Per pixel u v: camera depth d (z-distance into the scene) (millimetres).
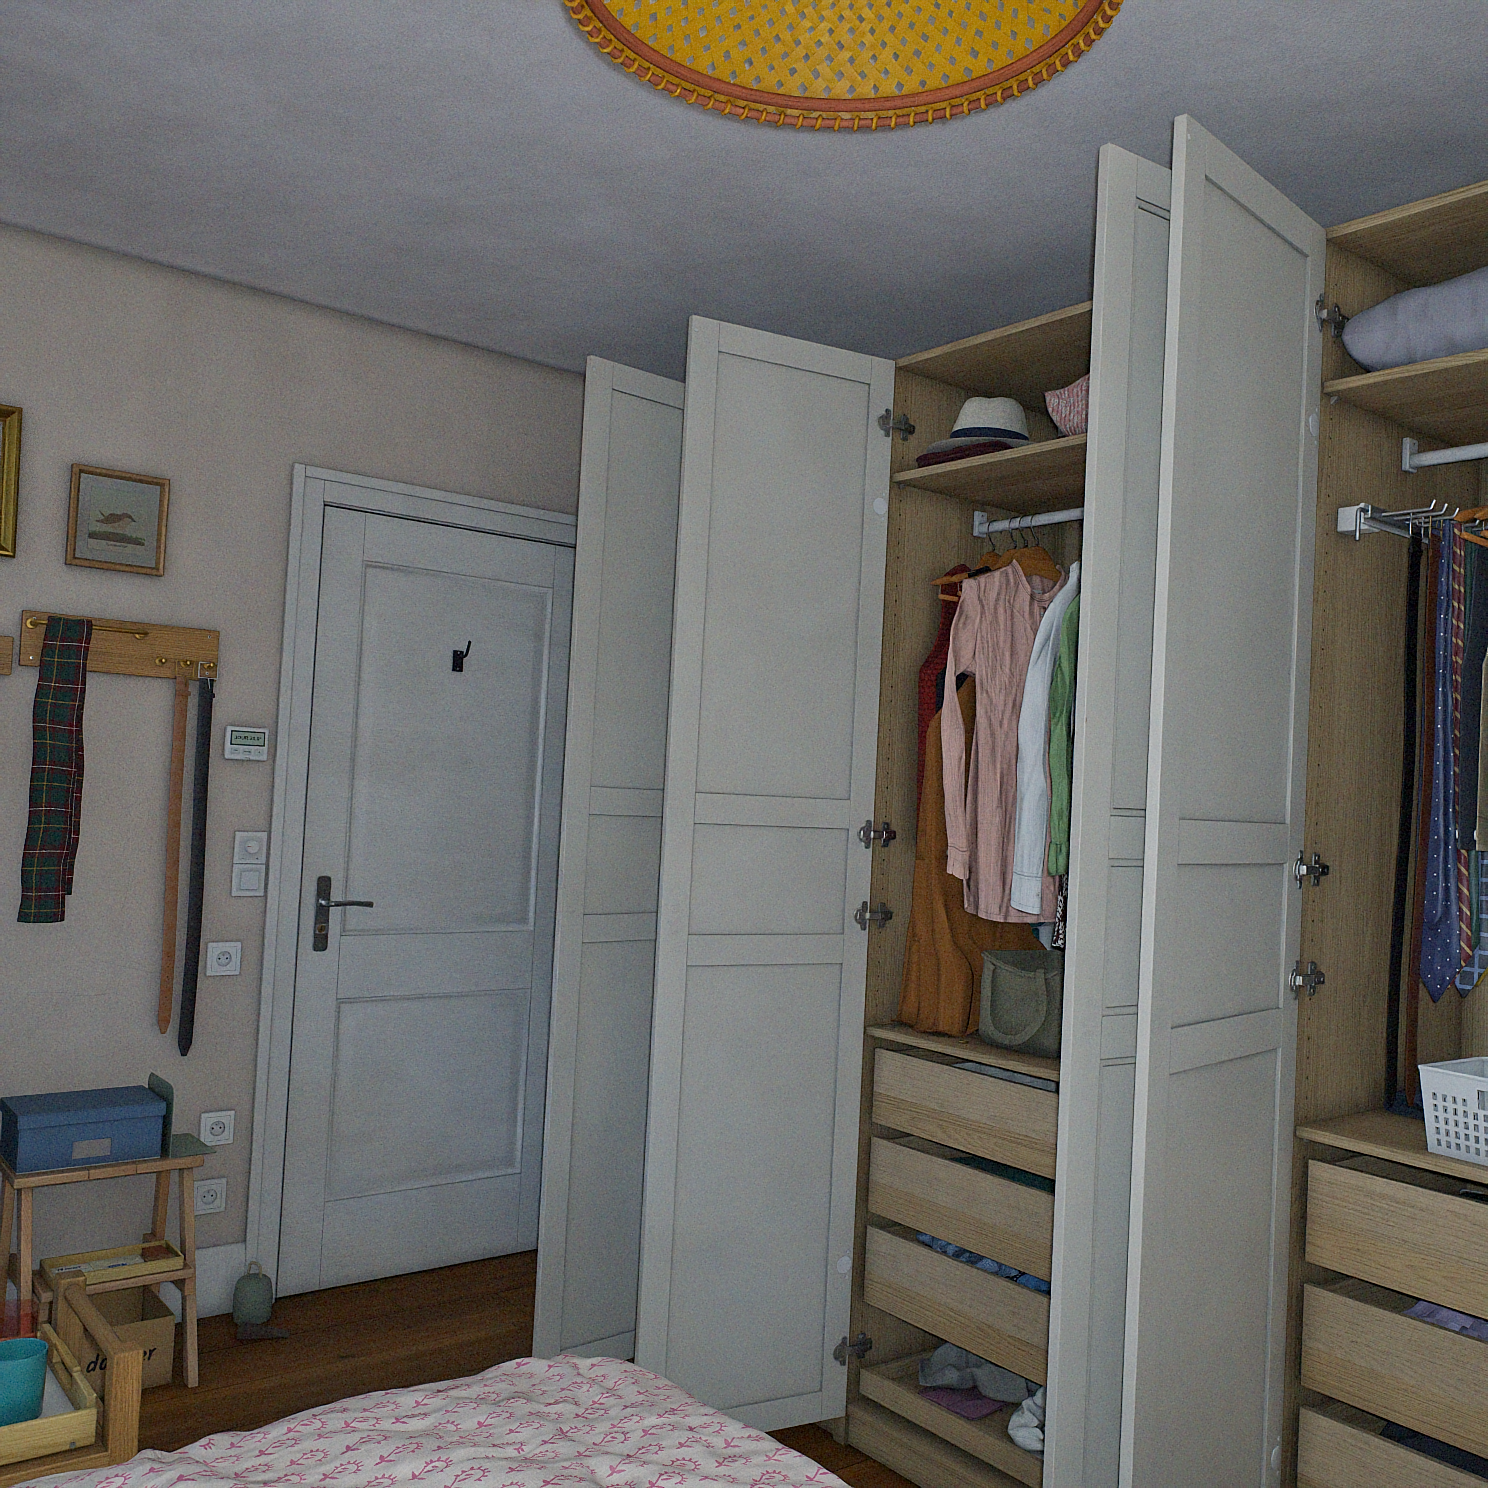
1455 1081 2038
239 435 3531
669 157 2689
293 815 3611
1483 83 2272
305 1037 3647
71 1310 2154
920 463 3004
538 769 4085
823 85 1811
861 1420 2924
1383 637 2373
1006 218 2891
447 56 2353
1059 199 2787
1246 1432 2103
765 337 2880
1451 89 2296
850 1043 2968
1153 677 1878
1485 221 2156
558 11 2198
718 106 1798
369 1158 3762
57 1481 1613
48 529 3258
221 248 3282
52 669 3169
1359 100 2346
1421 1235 2059
